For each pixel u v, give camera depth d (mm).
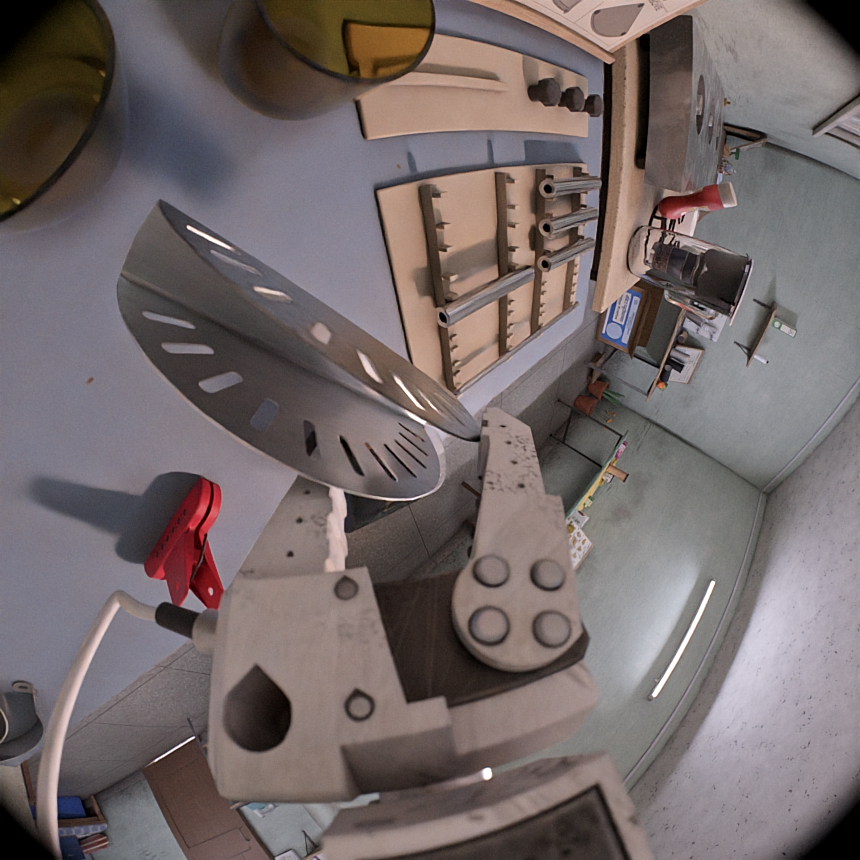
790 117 399
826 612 800
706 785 691
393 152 170
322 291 197
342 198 169
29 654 105
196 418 177
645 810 864
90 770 796
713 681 1433
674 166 316
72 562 135
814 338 1428
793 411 1850
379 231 200
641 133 340
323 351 56
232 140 108
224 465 208
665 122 276
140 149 80
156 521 182
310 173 147
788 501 1908
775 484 2276
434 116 164
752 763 563
